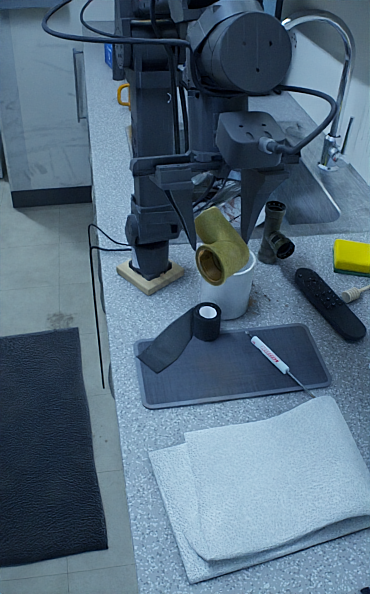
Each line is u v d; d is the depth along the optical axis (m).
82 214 2.685
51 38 2.190
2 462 1.627
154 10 0.507
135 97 0.698
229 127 0.420
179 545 0.569
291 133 1.380
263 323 0.853
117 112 1.437
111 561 1.429
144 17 0.614
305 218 1.285
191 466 0.633
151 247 0.861
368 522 0.602
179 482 0.620
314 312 0.879
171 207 0.797
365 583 0.555
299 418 0.664
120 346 0.798
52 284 2.276
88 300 2.215
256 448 0.653
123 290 0.892
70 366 1.939
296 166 1.320
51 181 2.647
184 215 0.514
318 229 1.057
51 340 2.028
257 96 1.587
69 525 1.493
